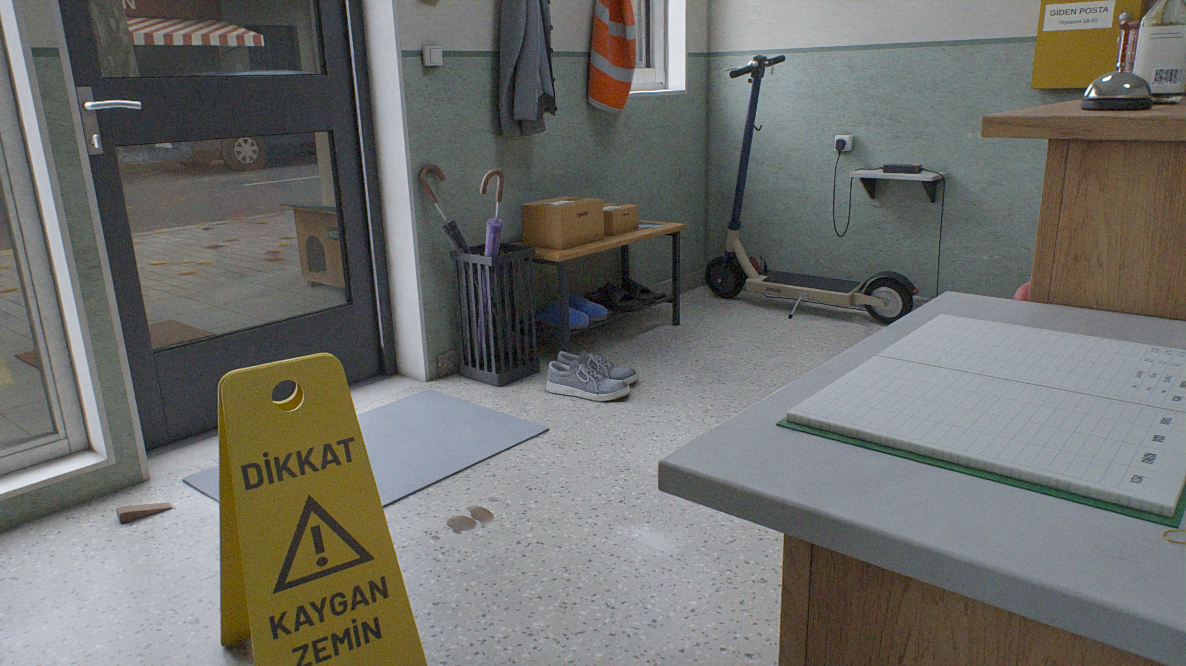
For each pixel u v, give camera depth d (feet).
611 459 8.104
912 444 2.327
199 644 5.572
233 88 8.604
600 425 8.907
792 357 10.865
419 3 9.384
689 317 12.808
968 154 11.569
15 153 7.058
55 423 7.675
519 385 10.151
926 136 11.871
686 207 14.035
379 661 5.007
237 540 5.196
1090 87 3.799
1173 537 1.896
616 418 9.079
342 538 4.914
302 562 4.788
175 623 5.799
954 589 1.876
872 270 12.842
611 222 11.250
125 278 8.113
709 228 14.550
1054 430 2.375
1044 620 1.763
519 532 6.840
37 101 6.779
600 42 11.309
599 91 11.519
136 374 8.339
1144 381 2.722
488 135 10.471
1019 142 11.128
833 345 11.294
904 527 1.971
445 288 10.350
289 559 4.750
